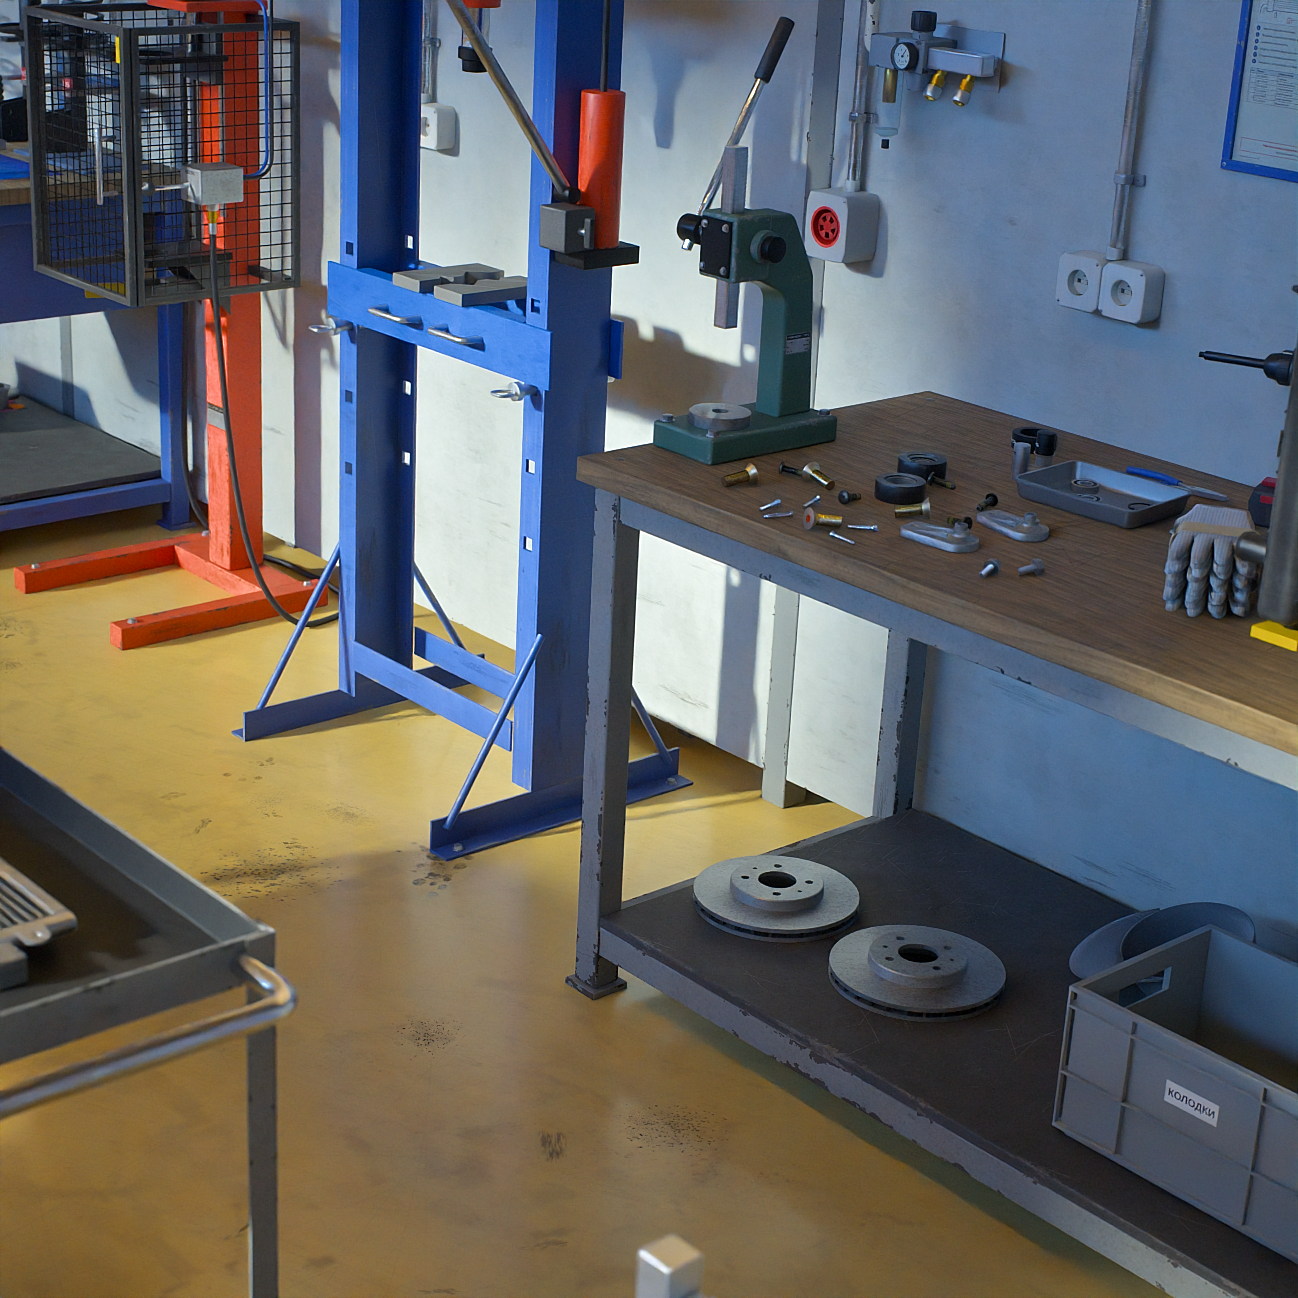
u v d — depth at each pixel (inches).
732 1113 134.49
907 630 119.93
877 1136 132.95
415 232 174.88
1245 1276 112.66
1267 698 104.91
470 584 198.17
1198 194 136.17
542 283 156.45
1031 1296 119.63
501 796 173.71
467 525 196.82
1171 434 140.95
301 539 216.86
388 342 178.57
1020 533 124.55
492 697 191.76
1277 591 103.01
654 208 171.58
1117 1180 119.87
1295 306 132.78
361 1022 142.07
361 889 158.54
